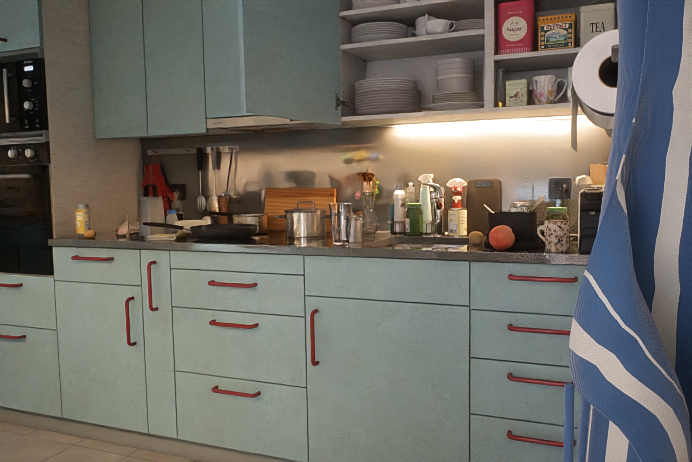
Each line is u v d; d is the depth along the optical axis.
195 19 2.616
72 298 2.656
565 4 2.282
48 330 2.730
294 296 2.224
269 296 2.266
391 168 2.665
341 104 2.411
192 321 2.414
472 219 2.492
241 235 2.443
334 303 2.163
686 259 0.475
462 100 2.292
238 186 2.978
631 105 0.489
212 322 2.325
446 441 2.044
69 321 2.675
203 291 2.381
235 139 2.962
